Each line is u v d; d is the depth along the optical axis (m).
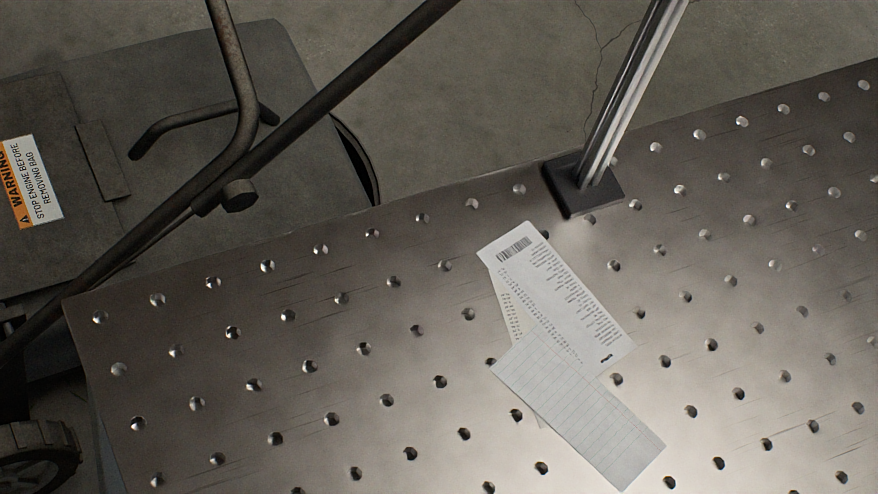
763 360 1.321
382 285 1.291
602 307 1.318
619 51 2.459
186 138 1.901
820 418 1.302
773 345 1.330
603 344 1.300
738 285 1.355
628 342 1.305
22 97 1.874
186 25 2.333
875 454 1.294
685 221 1.380
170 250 1.822
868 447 1.296
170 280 1.258
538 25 2.457
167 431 1.192
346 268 1.293
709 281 1.352
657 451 1.258
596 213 1.367
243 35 2.019
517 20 2.454
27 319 1.754
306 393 1.229
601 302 1.321
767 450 1.291
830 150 1.451
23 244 1.771
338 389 1.236
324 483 1.193
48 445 1.777
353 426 1.222
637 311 1.334
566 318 1.305
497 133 2.335
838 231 1.404
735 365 1.313
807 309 1.356
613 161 1.408
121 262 1.590
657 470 1.250
